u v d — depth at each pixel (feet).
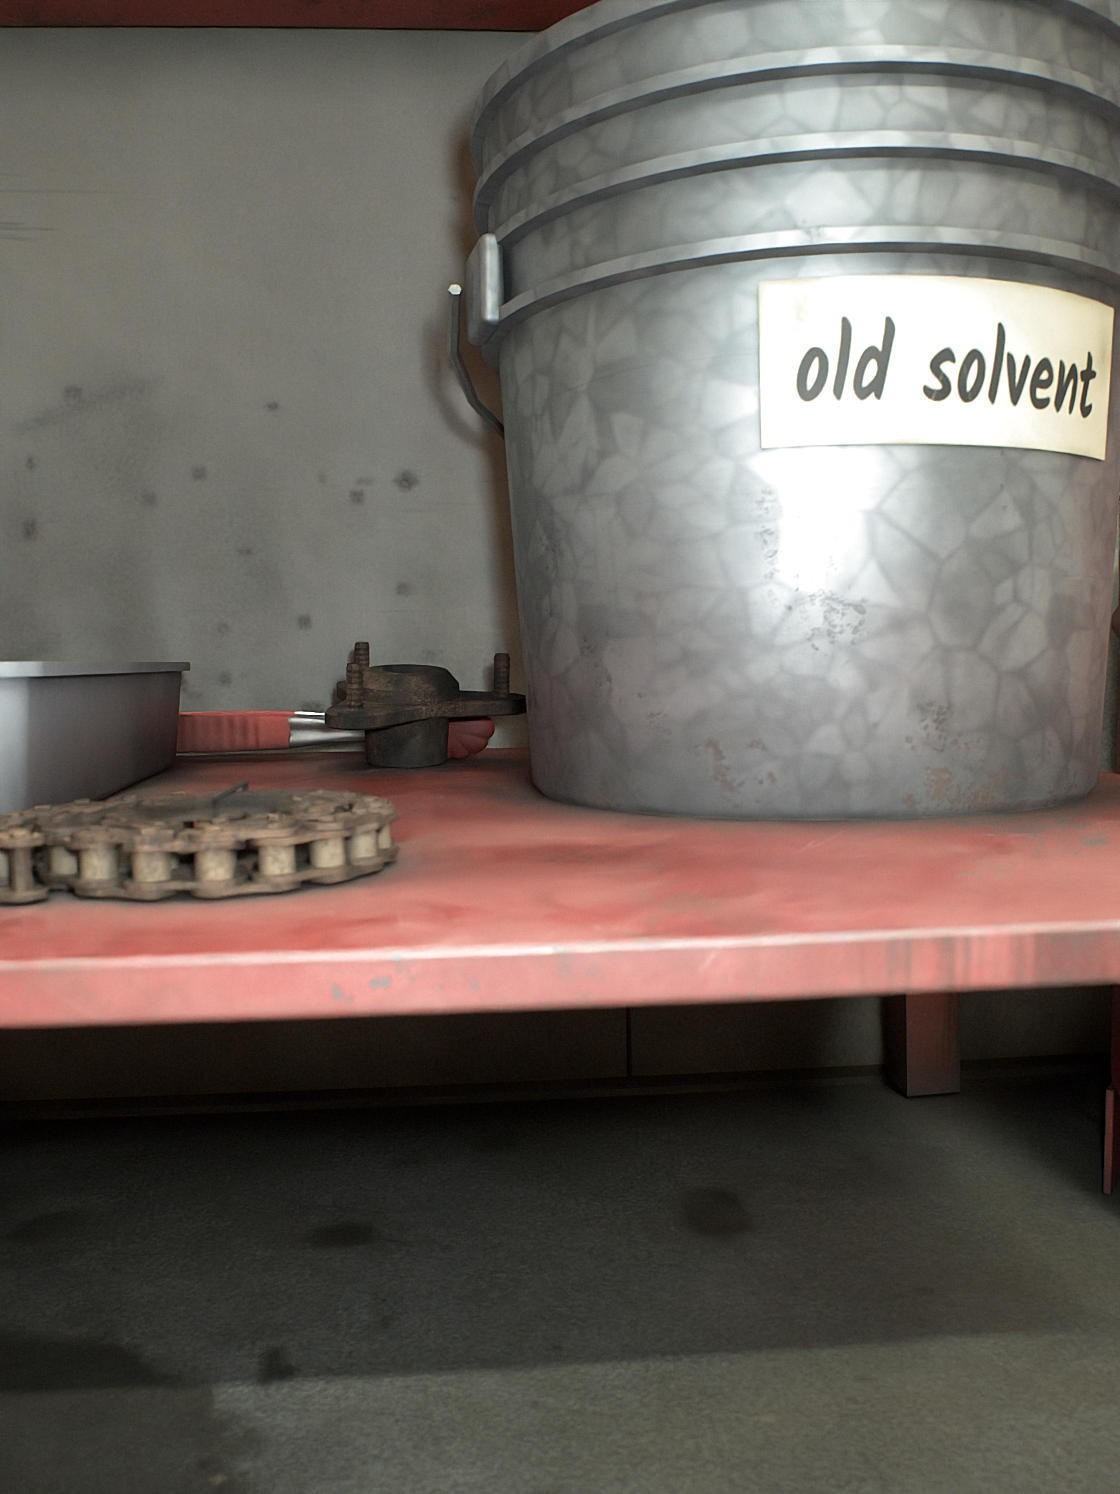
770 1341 1.504
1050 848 0.966
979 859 0.921
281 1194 1.954
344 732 1.956
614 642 1.221
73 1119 2.290
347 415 2.246
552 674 1.315
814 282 1.083
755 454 1.119
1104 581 1.252
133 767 1.572
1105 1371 1.416
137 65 2.173
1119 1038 1.835
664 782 1.203
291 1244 1.783
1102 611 1.256
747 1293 1.622
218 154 2.195
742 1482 1.241
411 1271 1.695
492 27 2.114
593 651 1.245
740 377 1.114
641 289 1.148
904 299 1.081
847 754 1.138
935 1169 2.002
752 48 1.072
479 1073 2.350
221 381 2.223
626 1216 1.855
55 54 2.160
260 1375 1.448
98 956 0.662
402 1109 2.323
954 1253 1.716
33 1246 1.780
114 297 2.198
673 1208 1.882
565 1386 1.416
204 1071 2.308
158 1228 1.836
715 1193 1.929
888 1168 2.011
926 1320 1.542
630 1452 1.292
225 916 0.762
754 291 1.100
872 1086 2.398
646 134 1.124
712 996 0.686
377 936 0.699
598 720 1.252
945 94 1.065
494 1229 1.823
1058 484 1.160
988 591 1.136
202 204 2.199
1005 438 1.117
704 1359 1.468
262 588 2.255
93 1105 2.338
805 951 0.688
